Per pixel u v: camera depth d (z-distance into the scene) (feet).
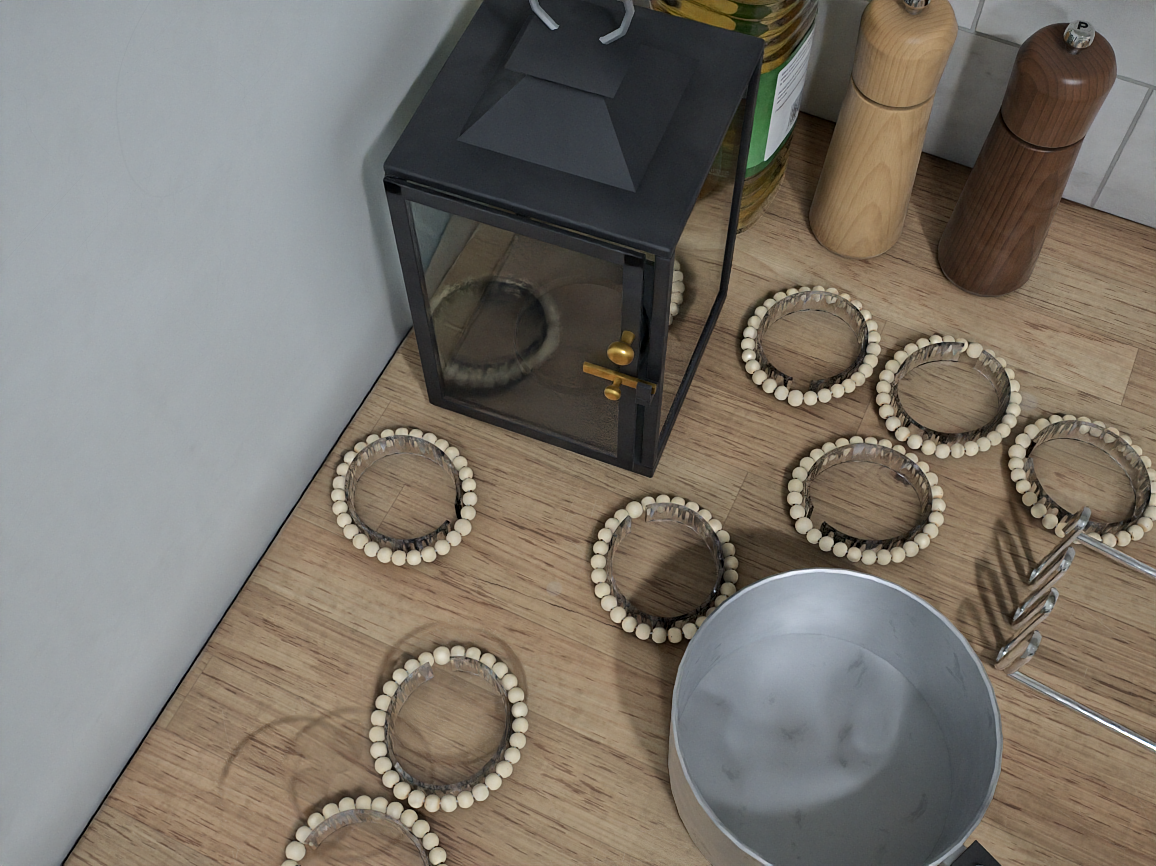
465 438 2.318
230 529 2.078
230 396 1.913
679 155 1.800
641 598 2.161
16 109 1.287
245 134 1.687
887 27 2.063
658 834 1.967
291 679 2.096
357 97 1.929
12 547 1.554
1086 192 2.536
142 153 1.501
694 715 2.043
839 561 2.191
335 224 2.018
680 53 1.898
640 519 2.234
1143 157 2.409
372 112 1.991
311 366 2.129
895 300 2.460
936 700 2.013
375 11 1.882
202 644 2.142
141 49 1.429
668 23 1.930
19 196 1.338
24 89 1.287
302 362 2.093
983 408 2.339
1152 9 2.159
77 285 1.482
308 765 2.025
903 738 2.021
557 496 2.258
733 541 2.211
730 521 2.230
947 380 2.369
